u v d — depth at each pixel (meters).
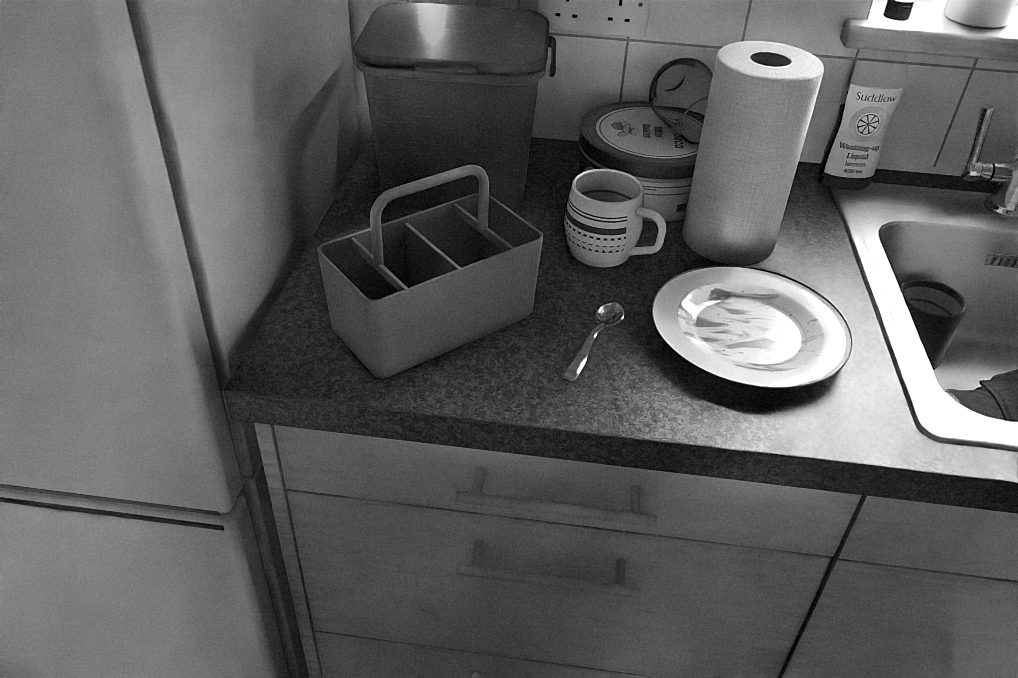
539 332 0.868
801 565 0.898
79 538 0.966
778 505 0.844
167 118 0.683
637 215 0.921
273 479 0.918
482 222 0.834
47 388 0.811
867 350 0.866
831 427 0.775
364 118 1.249
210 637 1.069
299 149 0.994
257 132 0.864
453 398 0.786
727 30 1.099
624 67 1.147
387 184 1.029
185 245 0.760
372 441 0.860
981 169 1.065
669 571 0.933
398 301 0.749
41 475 0.900
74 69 0.596
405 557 0.978
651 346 0.857
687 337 0.847
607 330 0.875
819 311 0.889
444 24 0.993
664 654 1.037
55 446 0.866
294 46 0.942
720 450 0.751
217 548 0.944
